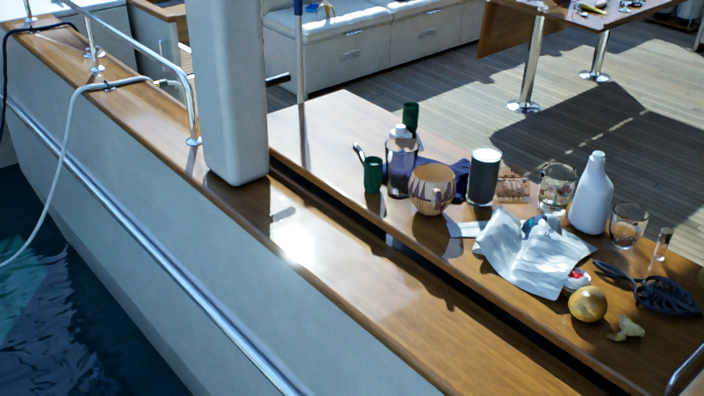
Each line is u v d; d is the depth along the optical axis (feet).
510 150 12.220
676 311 4.374
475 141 12.497
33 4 10.604
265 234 5.421
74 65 8.445
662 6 12.198
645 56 16.571
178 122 7.126
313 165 6.005
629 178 11.439
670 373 3.969
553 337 4.258
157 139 6.786
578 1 12.286
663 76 15.461
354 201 5.514
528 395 4.054
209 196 5.951
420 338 4.448
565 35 17.823
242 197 5.887
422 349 4.363
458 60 16.081
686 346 4.163
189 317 7.993
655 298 4.464
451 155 6.216
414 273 5.031
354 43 14.145
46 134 10.397
